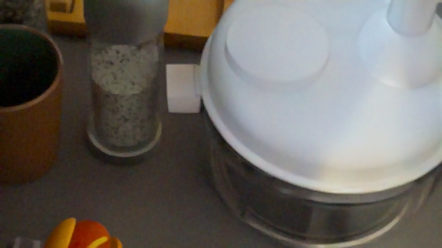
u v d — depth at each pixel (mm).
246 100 634
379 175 631
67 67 784
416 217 729
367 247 713
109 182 729
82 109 763
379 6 686
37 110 663
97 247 585
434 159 648
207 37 789
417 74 640
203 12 811
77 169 733
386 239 717
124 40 639
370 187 633
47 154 711
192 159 745
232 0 811
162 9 635
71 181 727
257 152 638
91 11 631
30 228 703
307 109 633
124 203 720
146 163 740
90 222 593
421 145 629
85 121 757
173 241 706
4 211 710
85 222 593
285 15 661
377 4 687
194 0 818
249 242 709
